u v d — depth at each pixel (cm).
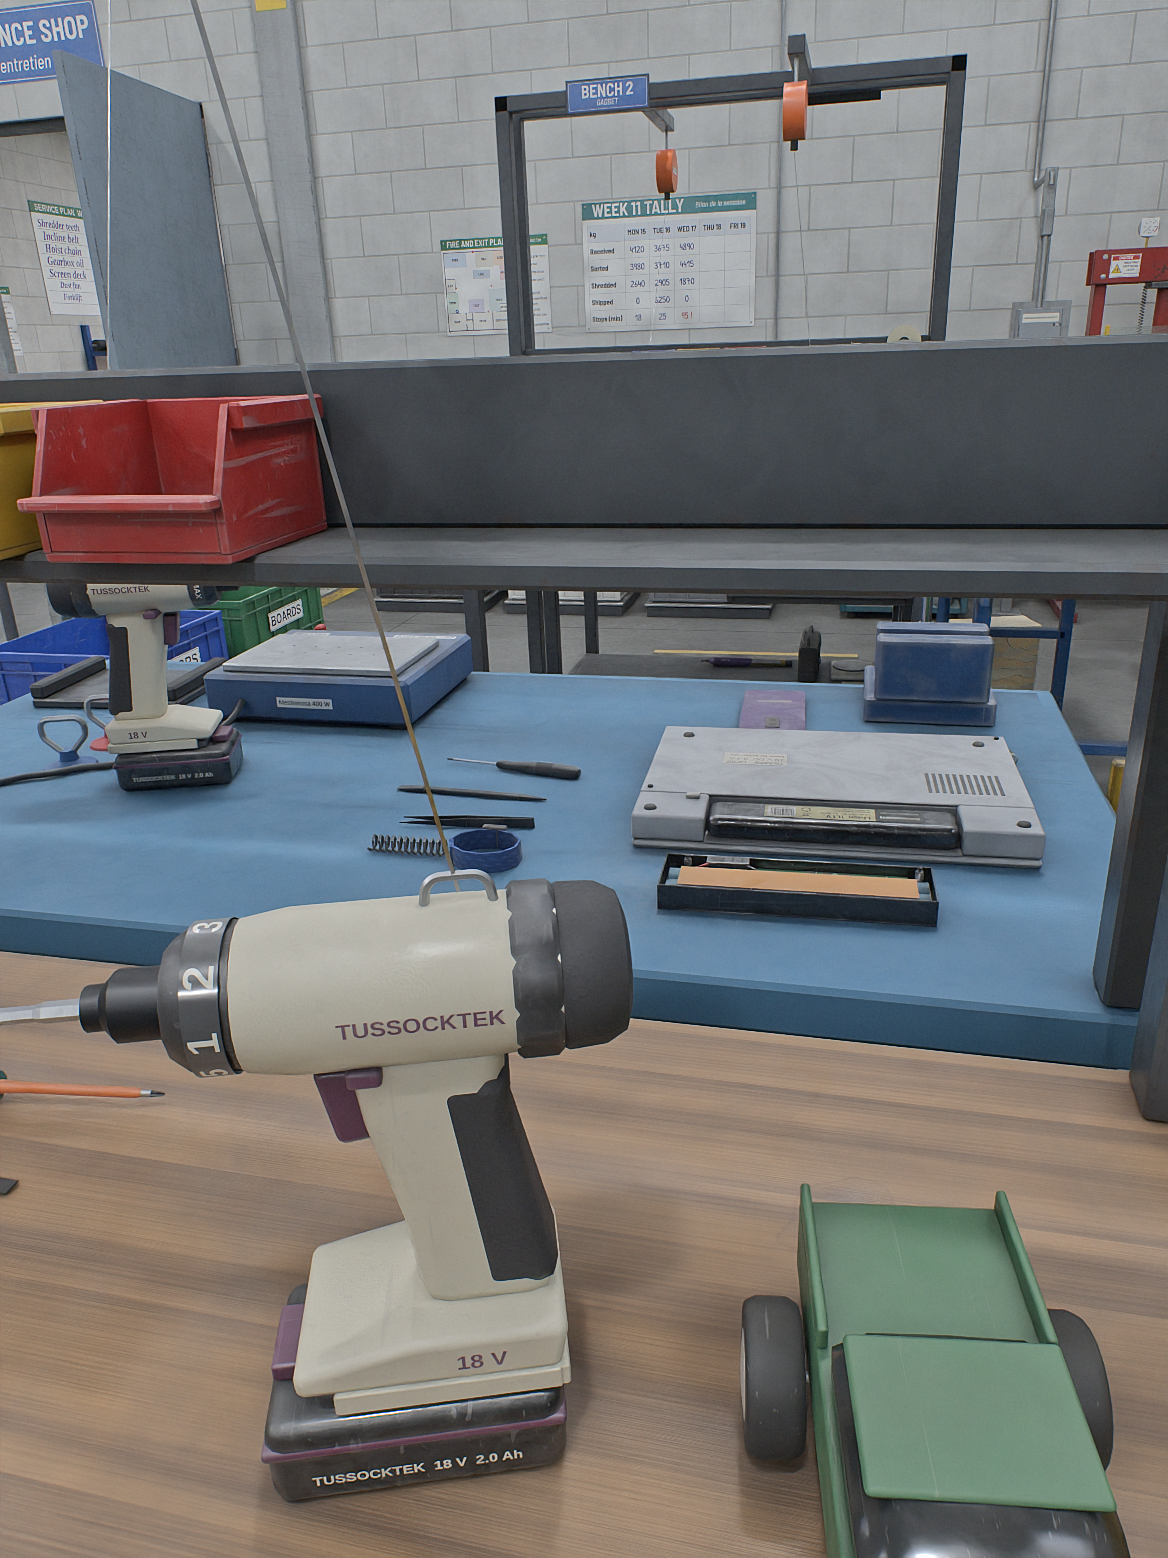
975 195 516.8
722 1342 46.7
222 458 49.0
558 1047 36.2
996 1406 33.1
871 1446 32.1
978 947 75.9
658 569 47.6
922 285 535.7
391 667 32.2
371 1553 39.0
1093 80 490.4
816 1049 65.7
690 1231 52.6
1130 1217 52.5
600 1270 50.6
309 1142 59.5
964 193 517.6
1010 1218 42.2
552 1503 40.5
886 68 273.2
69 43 586.6
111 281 513.1
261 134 581.2
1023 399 49.5
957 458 51.0
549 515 56.5
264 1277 50.9
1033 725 118.1
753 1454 40.4
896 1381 34.0
